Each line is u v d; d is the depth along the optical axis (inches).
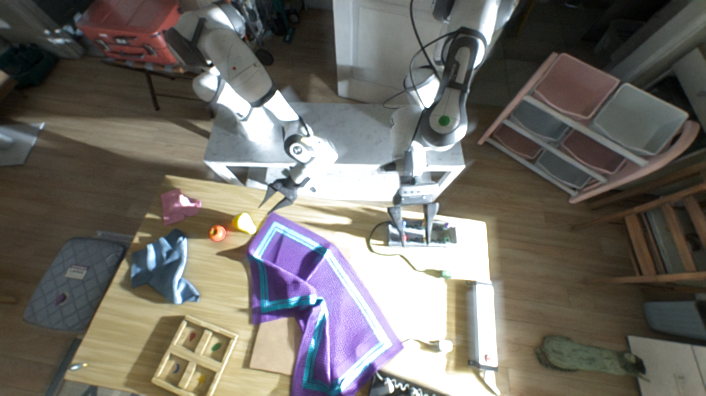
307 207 40.88
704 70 54.57
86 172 74.73
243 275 36.51
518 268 65.46
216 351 32.47
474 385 31.64
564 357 52.57
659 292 59.84
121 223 68.66
